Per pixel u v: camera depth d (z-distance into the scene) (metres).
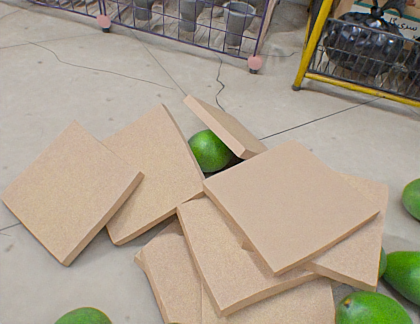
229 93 0.759
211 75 0.796
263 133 0.684
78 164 0.489
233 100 0.744
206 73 0.799
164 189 0.467
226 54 0.809
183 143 0.475
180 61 0.817
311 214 0.400
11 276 0.433
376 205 0.426
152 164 0.481
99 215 0.452
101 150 0.491
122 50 0.812
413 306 0.480
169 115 0.496
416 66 0.761
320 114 0.752
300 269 0.387
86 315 0.354
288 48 0.931
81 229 0.449
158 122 0.495
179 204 0.455
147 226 0.467
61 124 0.623
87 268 0.454
